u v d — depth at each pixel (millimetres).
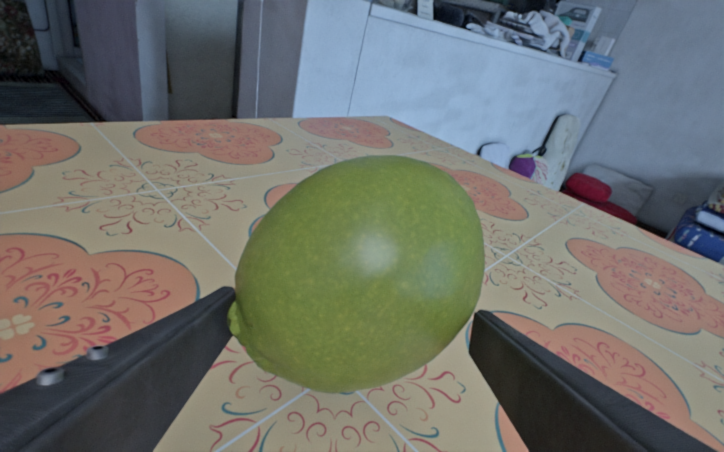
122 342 60
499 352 88
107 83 2349
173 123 471
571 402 61
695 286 411
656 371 273
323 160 480
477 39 1575
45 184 299
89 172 329
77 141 373
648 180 3222
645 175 3229
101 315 206
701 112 2900
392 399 203
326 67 1134
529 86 2168
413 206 80
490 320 99
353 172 86
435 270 79
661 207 3202
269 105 1212
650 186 3222
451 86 1633
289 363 82
